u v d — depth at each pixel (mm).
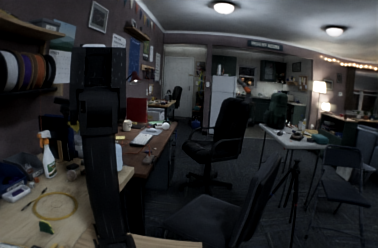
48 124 936
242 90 6860
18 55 630
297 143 1784
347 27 2288
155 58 4045
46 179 748
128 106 2411
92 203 277
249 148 3990
